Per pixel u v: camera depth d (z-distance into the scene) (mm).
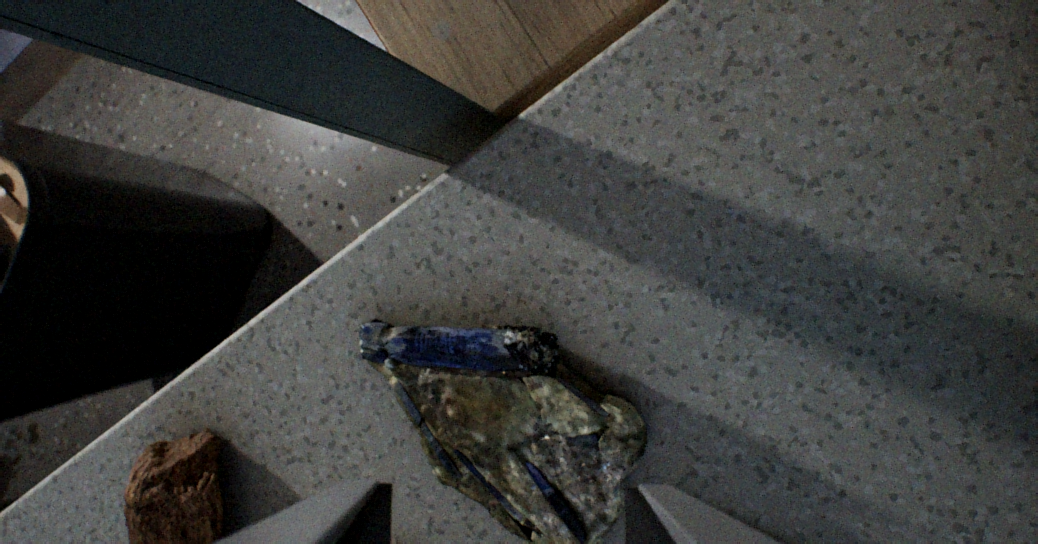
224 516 289
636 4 289
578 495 230
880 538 213
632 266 238
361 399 270
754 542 75
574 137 245
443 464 246
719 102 230
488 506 242
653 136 236
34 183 817
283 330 281
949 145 209
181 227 1053
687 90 233
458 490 247
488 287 254
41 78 1466
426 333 247
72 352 972
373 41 1230
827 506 218
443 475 248
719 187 229
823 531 218
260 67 178
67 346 959
